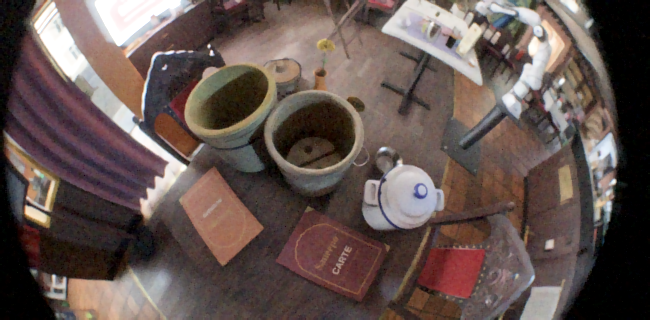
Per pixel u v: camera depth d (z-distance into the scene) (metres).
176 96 0.527
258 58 1.939
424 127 1.463
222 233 0.411
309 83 0.670
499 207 0.301
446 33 0.952
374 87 1.687
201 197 0.456
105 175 0.658
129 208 0.918
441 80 1.803
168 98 0.505
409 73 1.822
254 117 0.319
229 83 0.440
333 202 0.463
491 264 0.223
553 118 1.064
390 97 1.627
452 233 1.004
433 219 0.612
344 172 0.356
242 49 2.064
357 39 2.139
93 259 0.462
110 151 0.700
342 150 0.486
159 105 0.483
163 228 1.034
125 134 0.782
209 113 0.437
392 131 0.566
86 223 0.463
